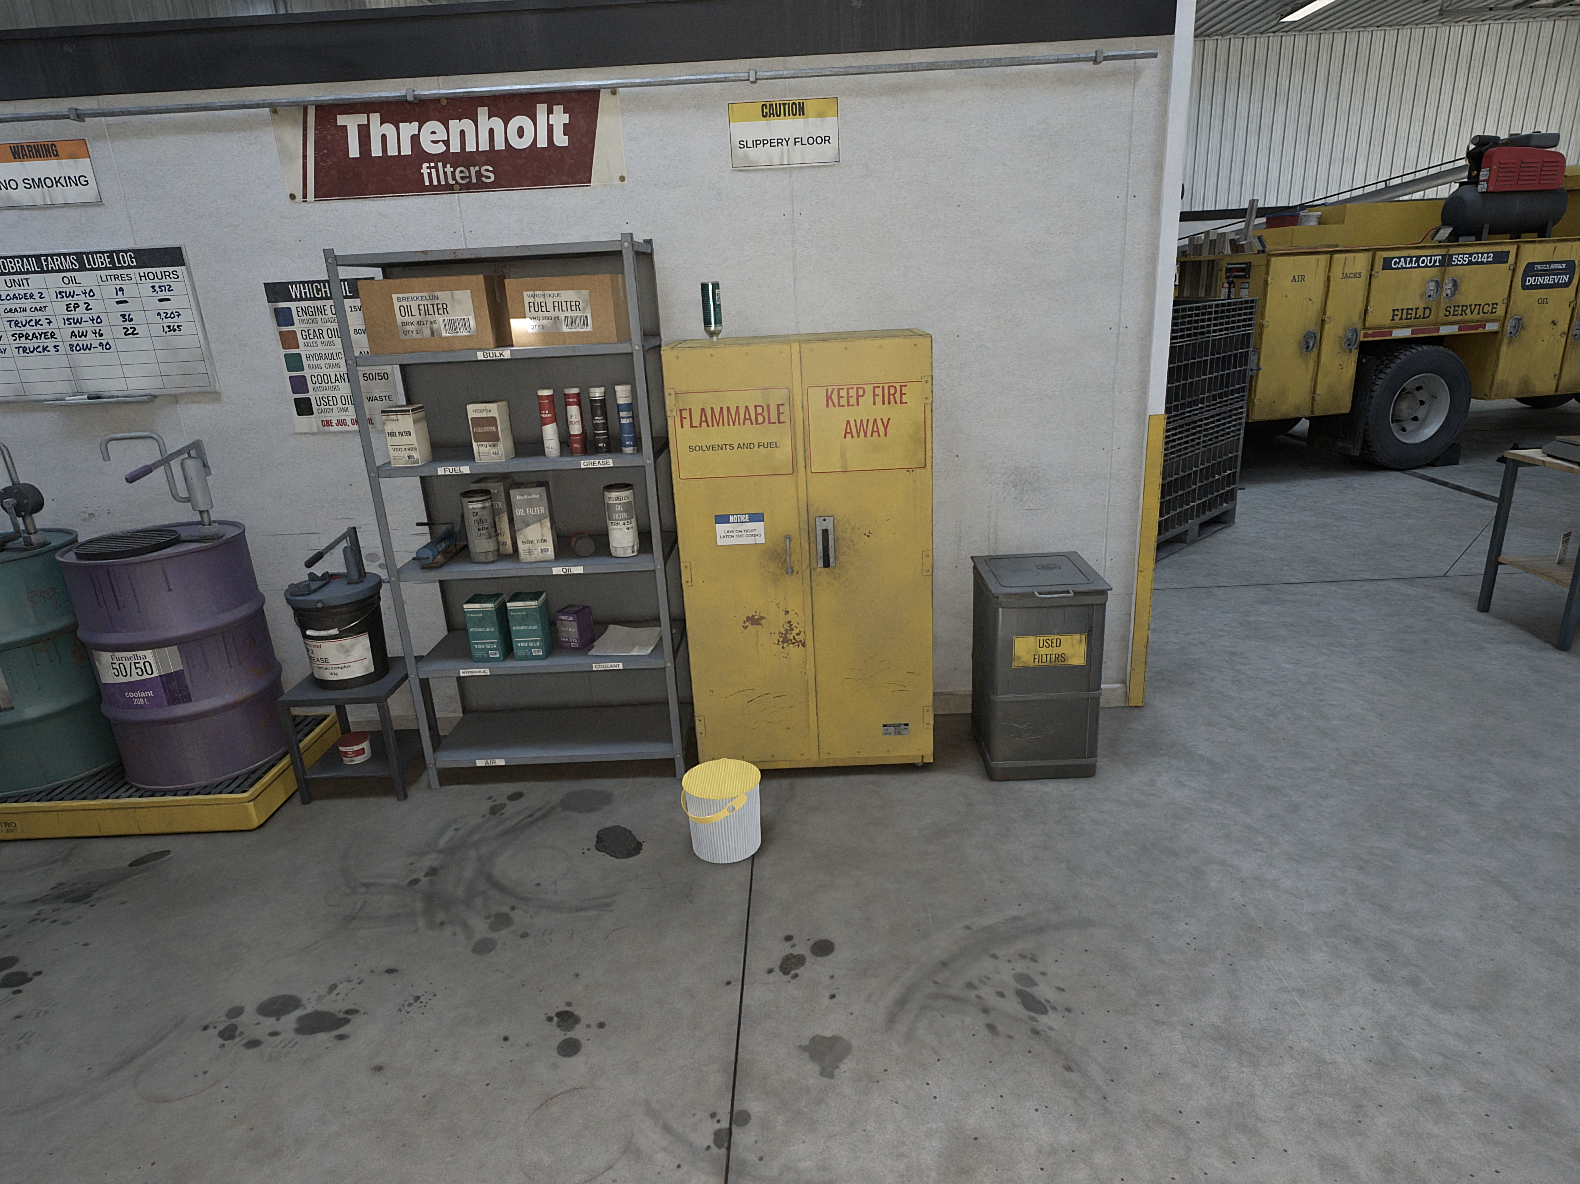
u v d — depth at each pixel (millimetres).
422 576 3353
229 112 3304
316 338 3547
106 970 2713
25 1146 2147
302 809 3532
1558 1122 2011
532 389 3571
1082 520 3775
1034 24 3188
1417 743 3590
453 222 3420
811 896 2879
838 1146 2042
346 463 3710
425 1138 2114
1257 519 6803
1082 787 3406
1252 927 2647
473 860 3154
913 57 3241
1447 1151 1959
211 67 3239
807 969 2574
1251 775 3427
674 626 3791
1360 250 7331
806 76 3229
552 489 3697
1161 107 3289
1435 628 4674
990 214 3404
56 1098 2275
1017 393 3612
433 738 3883
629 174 3365
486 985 2576
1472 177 7685
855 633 3358
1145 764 3541
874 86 3270
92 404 3639
